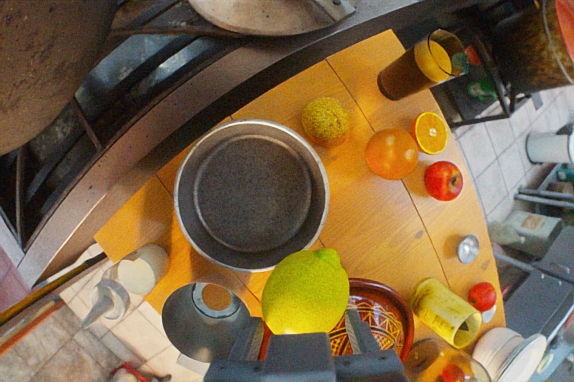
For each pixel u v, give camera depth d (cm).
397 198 38.6
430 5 39.7
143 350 131.5
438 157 38.2
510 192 152.9
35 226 38.9
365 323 18.3
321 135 31.5
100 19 19.6
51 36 12.8
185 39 37.8
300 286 18.2
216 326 36.5
